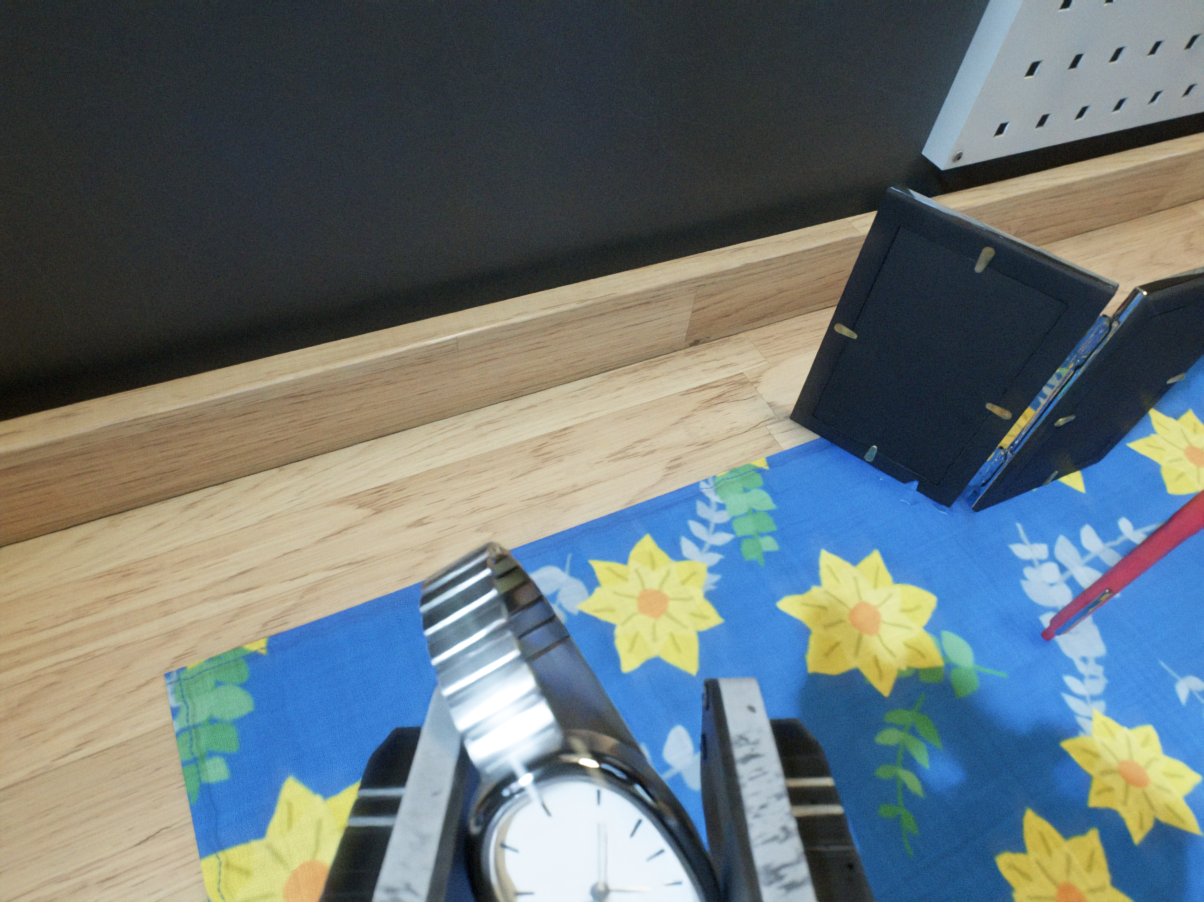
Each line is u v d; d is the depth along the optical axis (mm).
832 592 392
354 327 398
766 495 425
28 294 311
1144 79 525
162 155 296
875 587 397
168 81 279
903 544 414
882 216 349
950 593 399
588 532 397
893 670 369
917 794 335
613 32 344
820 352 417
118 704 322
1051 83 481
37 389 343
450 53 317
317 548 376
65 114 272
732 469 433
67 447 334
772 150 442
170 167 300
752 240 492
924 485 431
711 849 101
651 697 348
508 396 445
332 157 327
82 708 319
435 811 84
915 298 365
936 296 358
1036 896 315
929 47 439
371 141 330
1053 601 403
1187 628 402
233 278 347
